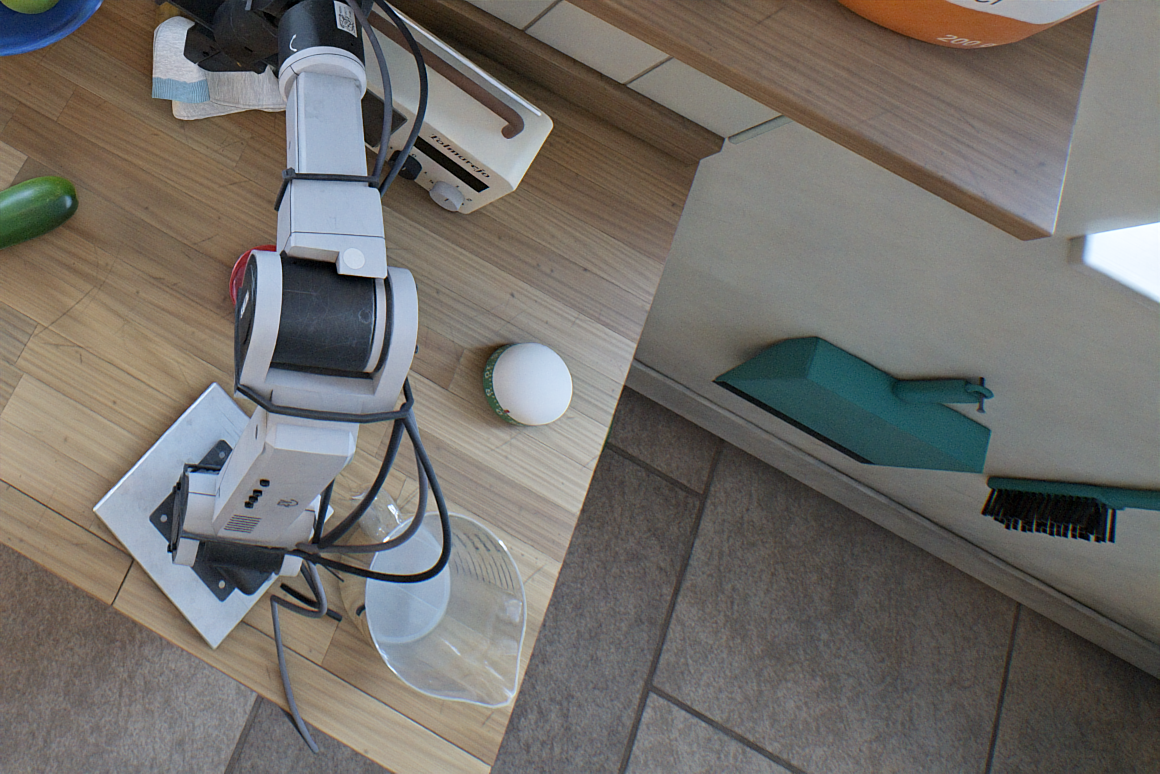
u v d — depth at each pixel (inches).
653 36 25.39
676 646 70.11
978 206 24.79
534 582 37.33
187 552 30.64
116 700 65.46
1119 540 56.94
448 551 25.81
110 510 36.04
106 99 41.64
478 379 39.53
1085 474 52.02
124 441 37.41
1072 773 70.17
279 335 23.34
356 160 26.00
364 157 26.31
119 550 36.21
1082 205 34.74
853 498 71.88
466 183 38.82
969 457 52.17
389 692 35.64
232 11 33.81
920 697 70.72
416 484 38.01
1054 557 64.13
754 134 40.02
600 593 70.72
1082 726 71.25
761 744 68.66
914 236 41.37
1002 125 25.22
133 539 35.81
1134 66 28.70
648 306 41.23
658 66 39.45
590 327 40.69
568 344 40.37
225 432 37.32
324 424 24.15
